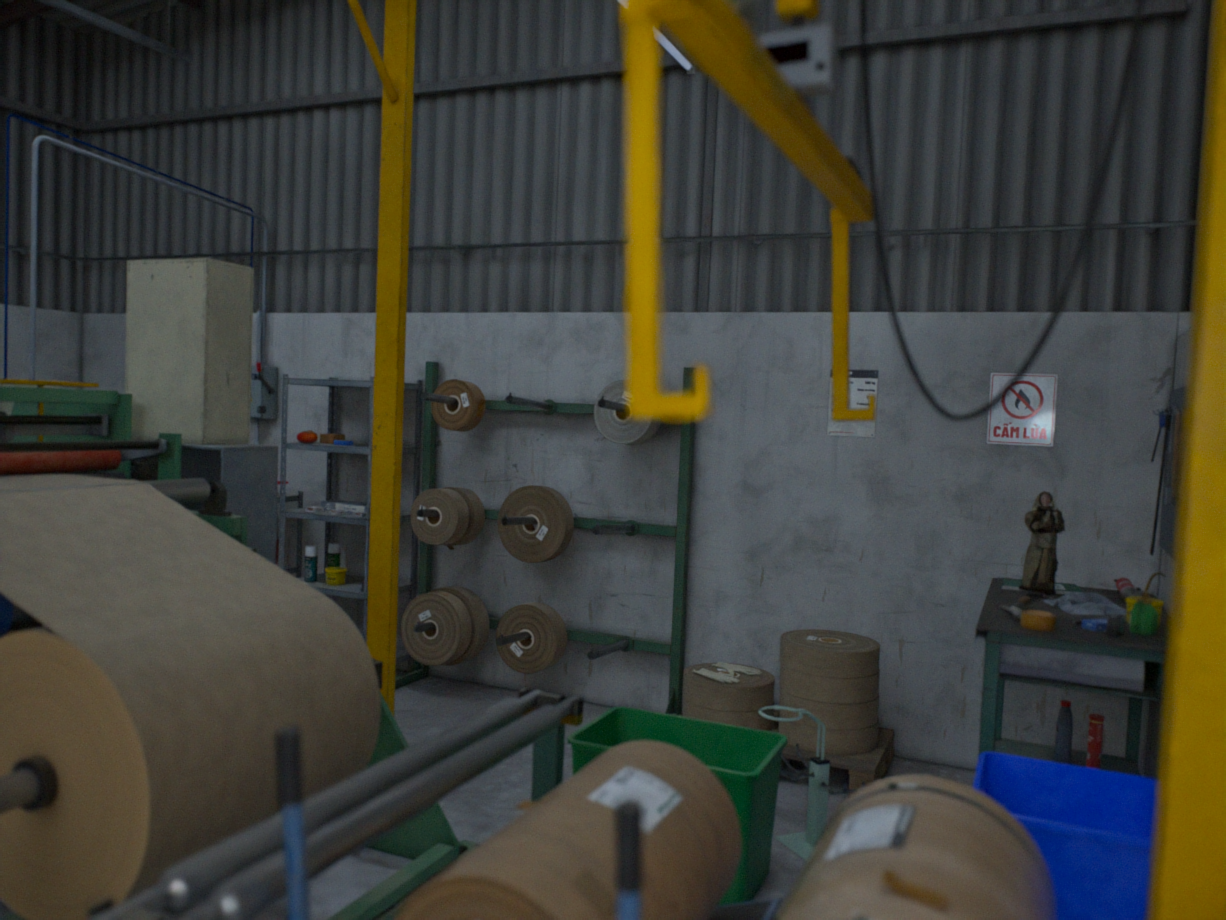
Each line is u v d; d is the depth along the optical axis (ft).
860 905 5.136
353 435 17.992
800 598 14.736
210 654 7.518
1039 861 6.574
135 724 6.644
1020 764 9.569
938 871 5.553
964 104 13.585
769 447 14.852
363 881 9.894
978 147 13.604
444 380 17.157
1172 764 5.102
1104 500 13.035
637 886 4.560
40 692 7.003
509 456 16.680
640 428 14.828
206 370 11.411
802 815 12.003
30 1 18.136
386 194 11.137
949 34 13.486
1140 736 12.953
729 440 15.103
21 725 7.099
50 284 20.062
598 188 15.869
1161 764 5.330
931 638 13.989
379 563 11.345
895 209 14.018
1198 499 5.015
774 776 10.161
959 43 13.638
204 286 11.344
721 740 10.730
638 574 15.791
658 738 11.025
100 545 8.396
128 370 11.886
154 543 8.820
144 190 19.941
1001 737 13.653
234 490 11.269
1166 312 12.677
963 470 13.741
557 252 16.197
